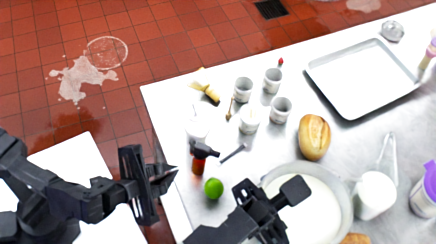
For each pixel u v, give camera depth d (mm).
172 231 1635
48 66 2492
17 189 973
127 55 2572
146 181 735
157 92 1325
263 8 2911
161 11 2863
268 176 922
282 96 1244
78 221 1150
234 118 1261
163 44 2644
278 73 1331
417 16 1612
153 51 2600
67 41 2644
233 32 2733
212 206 1060
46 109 2270
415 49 1478
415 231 989
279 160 1159
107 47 2615
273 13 2876
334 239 836
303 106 1295
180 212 1685
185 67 2514
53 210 695
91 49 2600
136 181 726
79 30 2716
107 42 2646
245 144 1192
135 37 2683
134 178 733
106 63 2522
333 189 932
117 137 2161
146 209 748
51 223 1073
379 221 1018
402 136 1210
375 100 1309
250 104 1214
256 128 1204
